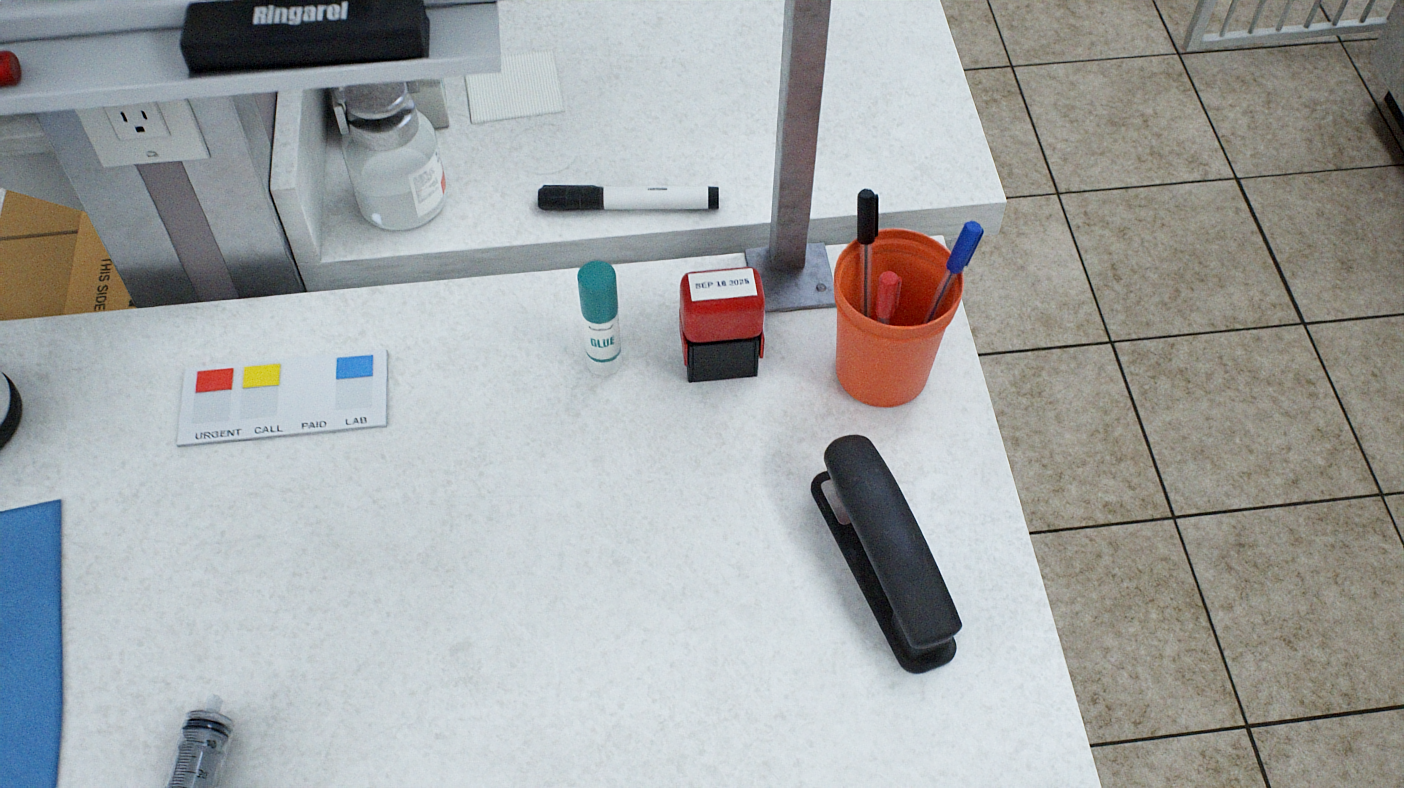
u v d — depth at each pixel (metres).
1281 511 1.958
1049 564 1.909
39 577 0.867
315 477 0.913
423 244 1.028
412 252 1.023
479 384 0.956
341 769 0.800
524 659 0.840
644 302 0.997
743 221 1.041
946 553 0.882
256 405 0.940
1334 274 2.207
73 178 0.911
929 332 0.871
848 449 0.857
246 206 0.952
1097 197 2.300
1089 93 2.441
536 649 0.843
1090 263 2.218
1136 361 2.107
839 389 0.954
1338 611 1.869
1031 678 0.833
